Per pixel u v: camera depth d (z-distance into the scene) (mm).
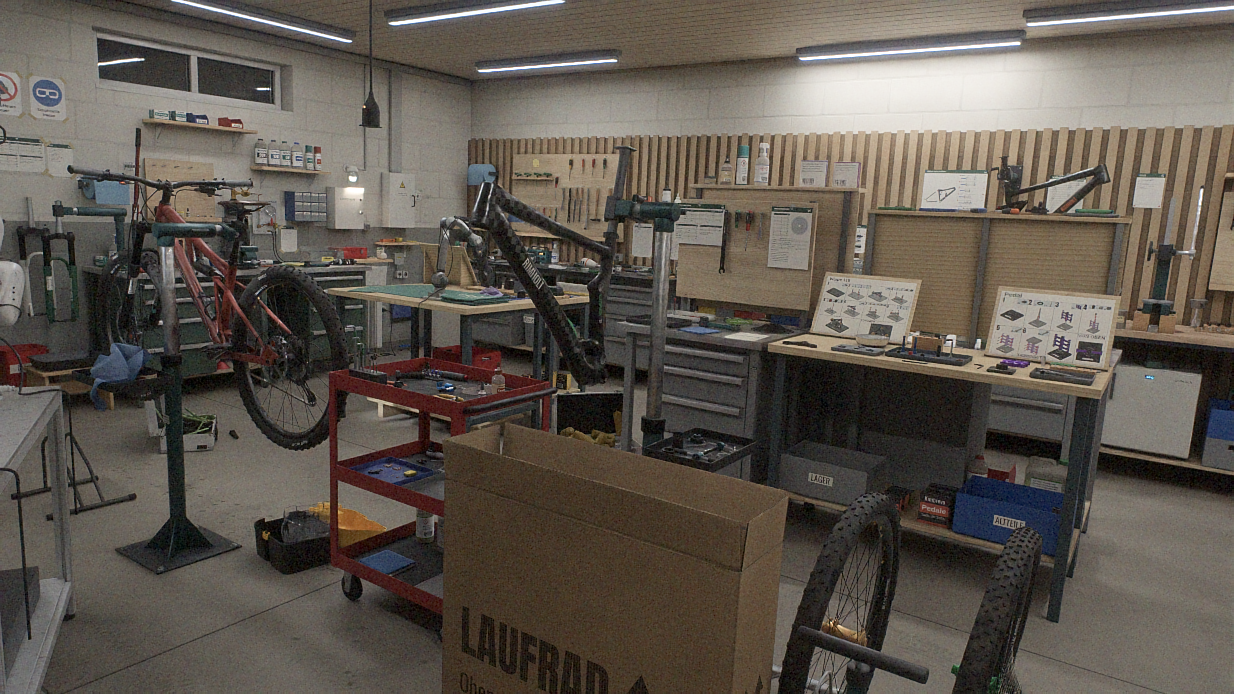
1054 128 5374
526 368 7334
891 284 3744
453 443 1881
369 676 2464
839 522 1873
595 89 7422
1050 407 4934
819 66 6222
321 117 6913
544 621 1791
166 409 3161
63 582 2655
